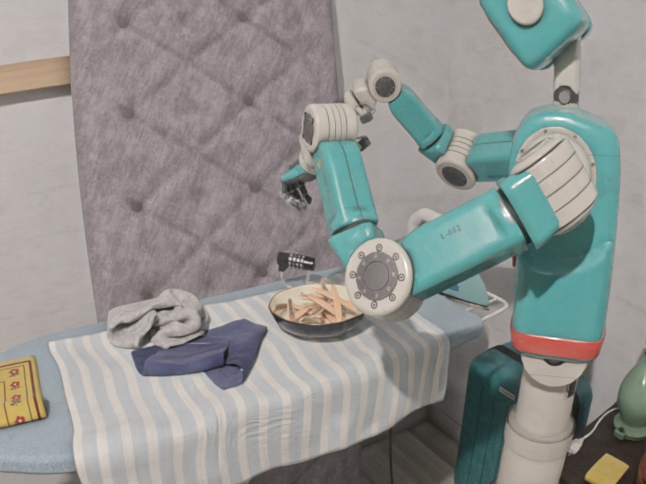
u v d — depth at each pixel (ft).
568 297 2.238
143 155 4.157
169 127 4.241
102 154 3.992
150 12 4.037
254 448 2.612
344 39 5.362
